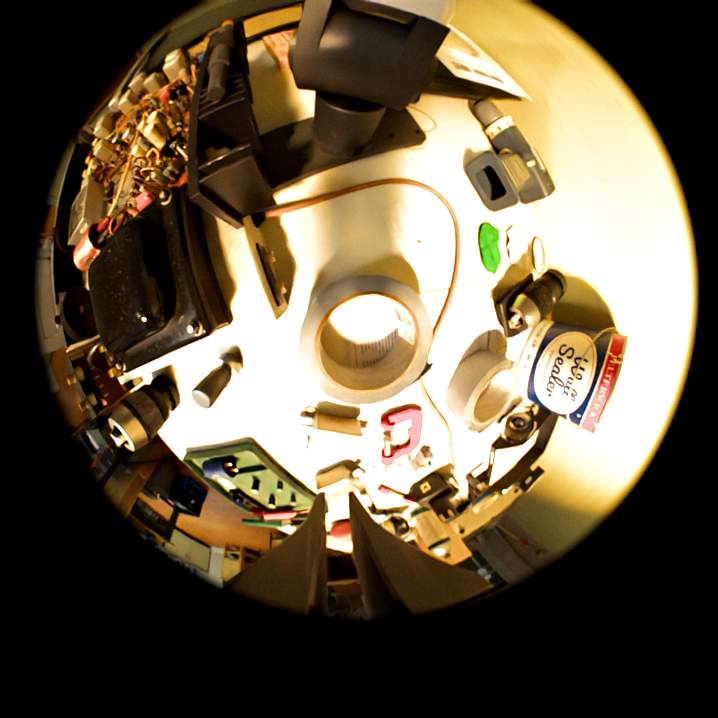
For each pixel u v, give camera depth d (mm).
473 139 216
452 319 216
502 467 305
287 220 165
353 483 169
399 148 182
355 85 66
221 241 106
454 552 126
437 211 203
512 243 232
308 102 156
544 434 324
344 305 183
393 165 187
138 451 364
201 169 53
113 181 58
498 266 227
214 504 702
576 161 141
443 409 225
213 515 671
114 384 70
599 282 179
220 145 74
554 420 294
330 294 135
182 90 57
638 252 83
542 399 201
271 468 157
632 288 106
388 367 175
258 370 166
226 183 64
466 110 213
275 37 102
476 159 179
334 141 141
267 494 166
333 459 191
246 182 72
